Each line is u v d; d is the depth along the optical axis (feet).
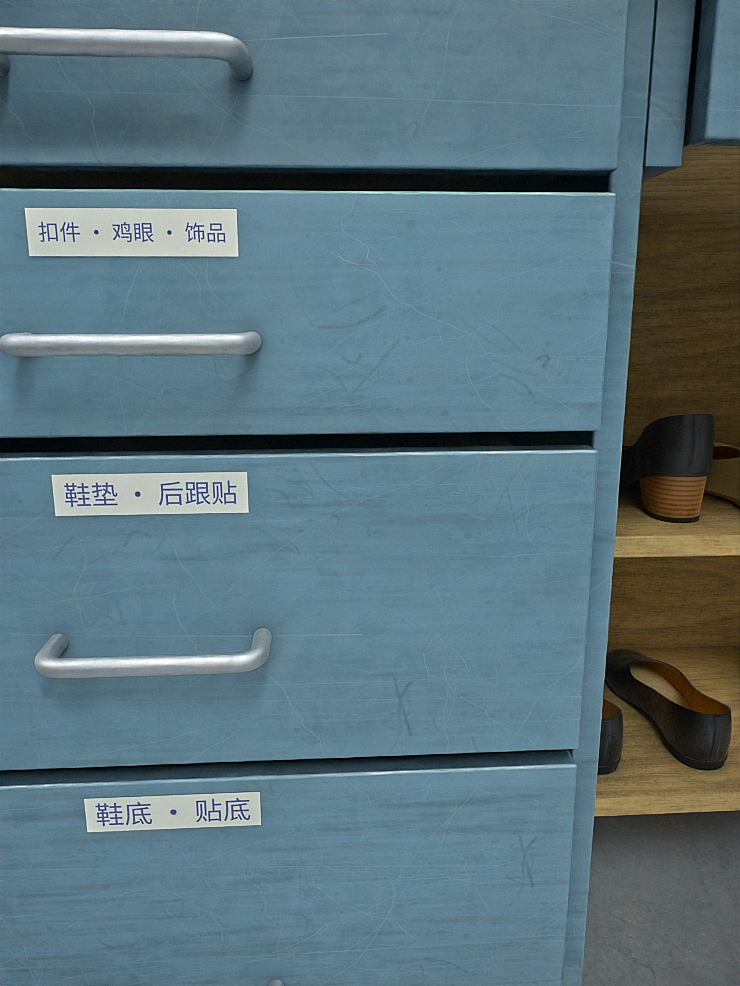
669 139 1.282
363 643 1.395
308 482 1.319
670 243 3.019
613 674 3.029
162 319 1.241
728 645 3.445
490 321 1.275
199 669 1.257
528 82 1.193
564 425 1.324
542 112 1.205
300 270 1.237
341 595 1.371
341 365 1.276
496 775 1.476
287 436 2.847
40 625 1.349
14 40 1.030
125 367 1.255
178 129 1.178
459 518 1.351
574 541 1.375
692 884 2.819
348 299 1.252
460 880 1.526
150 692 1.391
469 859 1.516
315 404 1.289
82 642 1.361
